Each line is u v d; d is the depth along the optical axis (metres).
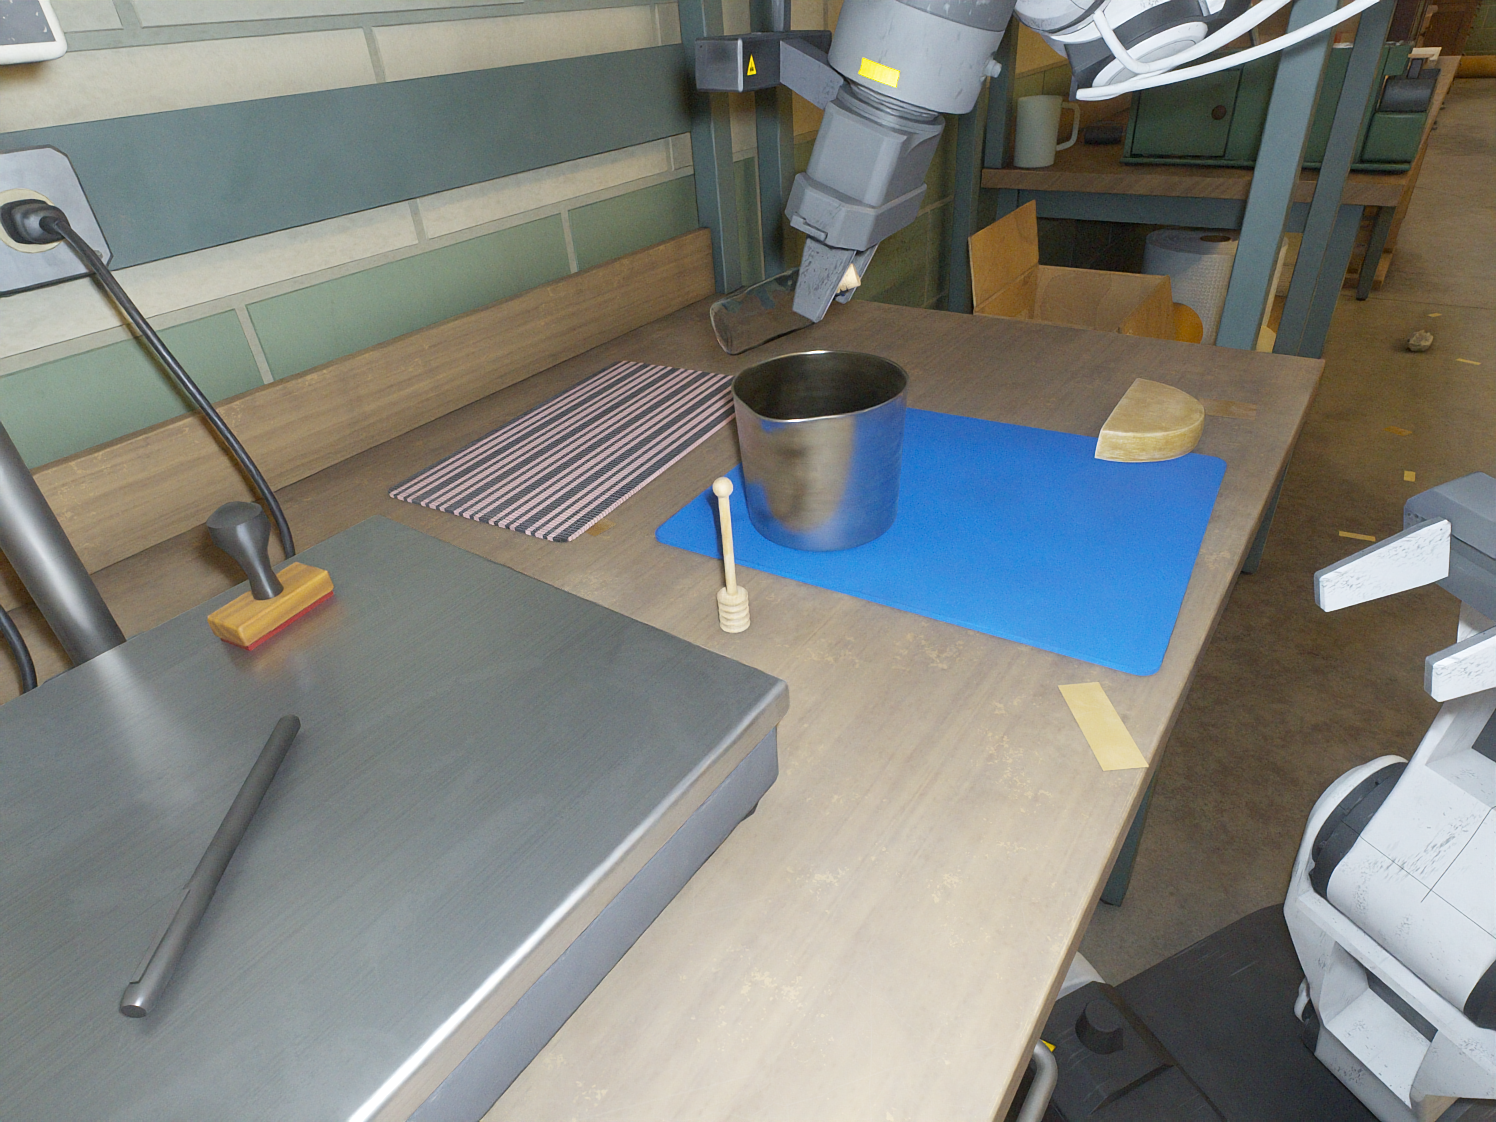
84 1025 0.292
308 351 0.848
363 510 0.761
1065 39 0.614
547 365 1.028
